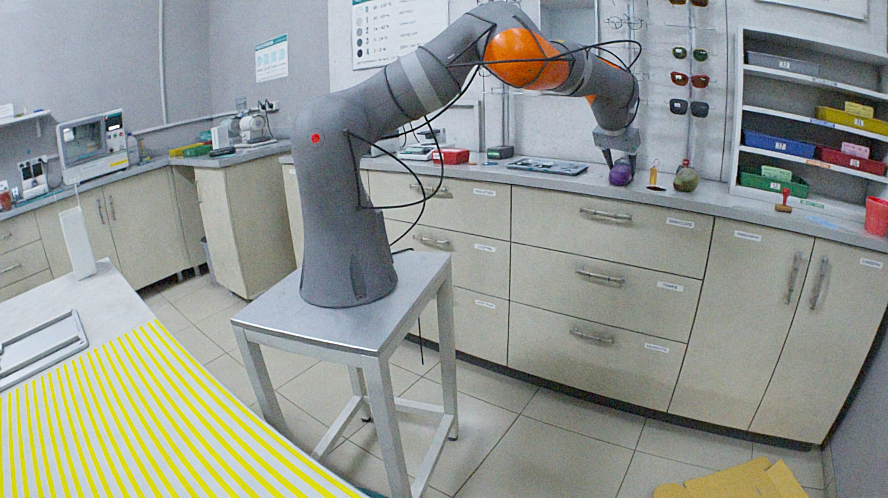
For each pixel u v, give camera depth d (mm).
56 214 1626
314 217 840
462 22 777
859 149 851
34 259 1520
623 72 961
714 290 1103
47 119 1784
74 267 844
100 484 313
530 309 1484
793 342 990
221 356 1800
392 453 839
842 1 805
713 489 1046
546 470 1240
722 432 1262
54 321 620
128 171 2023
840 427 968
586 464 1248
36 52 1563
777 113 967
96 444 369
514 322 1540
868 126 804
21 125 1612
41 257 1563
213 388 528
